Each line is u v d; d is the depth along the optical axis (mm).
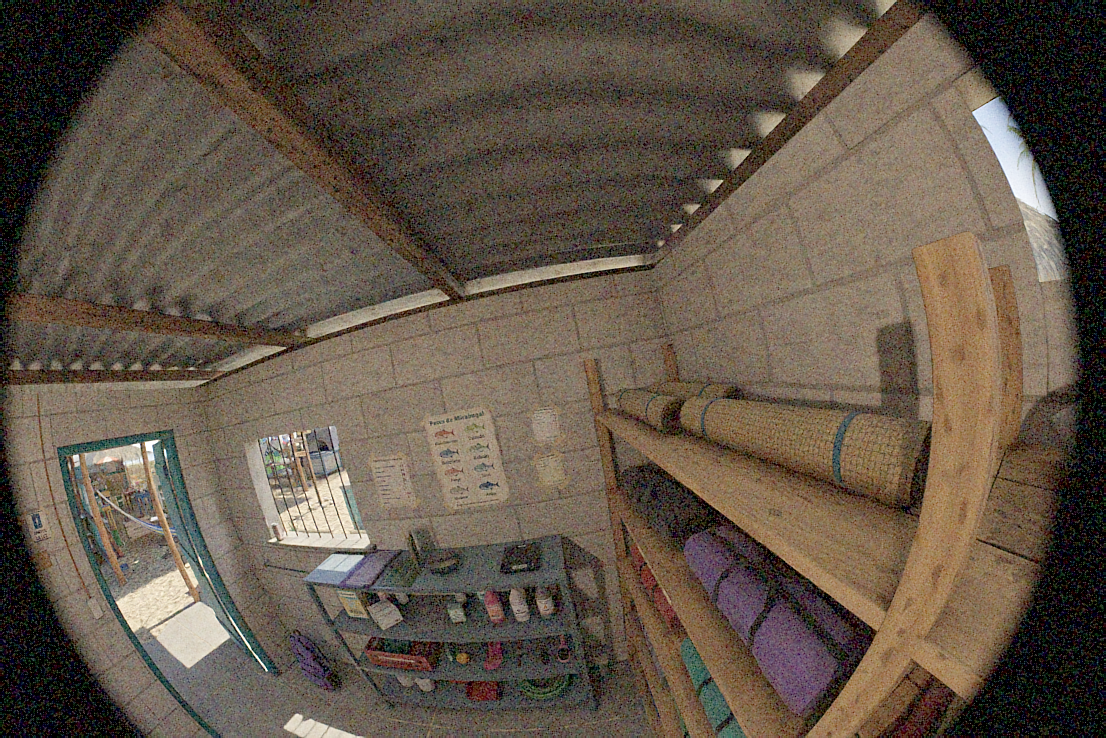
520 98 451
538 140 551
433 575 1170
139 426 776
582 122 516
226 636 1221
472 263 1237
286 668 1168
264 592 1418
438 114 451
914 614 51
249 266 686
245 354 1572
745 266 732
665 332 1425
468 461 1424
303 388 1424
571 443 1430
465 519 1435
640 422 969
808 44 170
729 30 214
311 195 522
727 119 490
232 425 1427
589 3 208
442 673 1100
